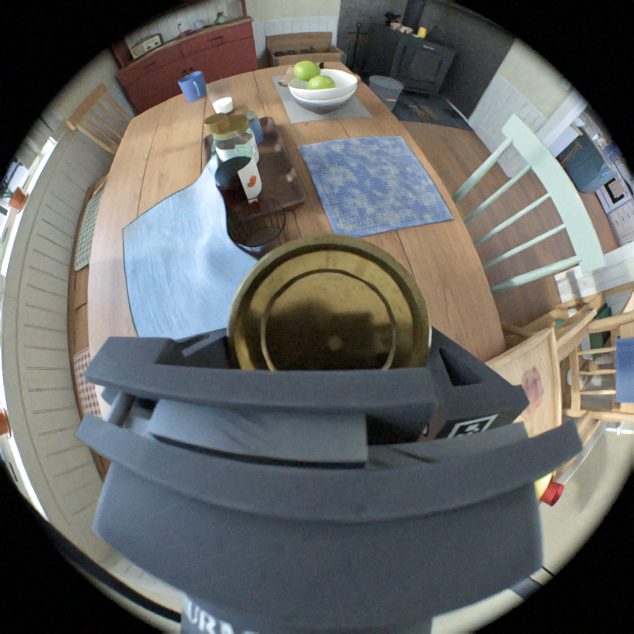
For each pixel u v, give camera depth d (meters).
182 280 0.372
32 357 0.390
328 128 0.435
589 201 1.529
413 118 1.381
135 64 0.518
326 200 0.397
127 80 0.624
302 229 0.392
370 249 0.068
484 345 0.373
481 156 1.372
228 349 0.077
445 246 0.397
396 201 0.404
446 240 0.399
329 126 0.437
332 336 0.080
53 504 0.211
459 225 0.406
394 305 0.075
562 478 0.328
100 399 0.334
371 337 0.079
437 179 0.423
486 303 0.385
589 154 0.886
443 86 1.363
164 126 0.442
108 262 0.376
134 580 0.226
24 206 0.284
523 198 1.332
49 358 0.488
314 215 0.397
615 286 0.620
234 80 0.482
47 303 0.512
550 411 0.322
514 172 1.283
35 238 0.406
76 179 0.618
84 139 0.568
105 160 0.845
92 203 0.673
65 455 0.409
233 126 0.288
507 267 1.214
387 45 0.888
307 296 0.079
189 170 0.410
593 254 0.254
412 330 0.076
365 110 0.453
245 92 0.464
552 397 0.327
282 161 0.405
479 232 1.240
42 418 0.363
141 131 0.443
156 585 0.251
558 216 1.351
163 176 0.409
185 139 0.428
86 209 0.671
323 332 0.080
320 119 0.440
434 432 0.061
